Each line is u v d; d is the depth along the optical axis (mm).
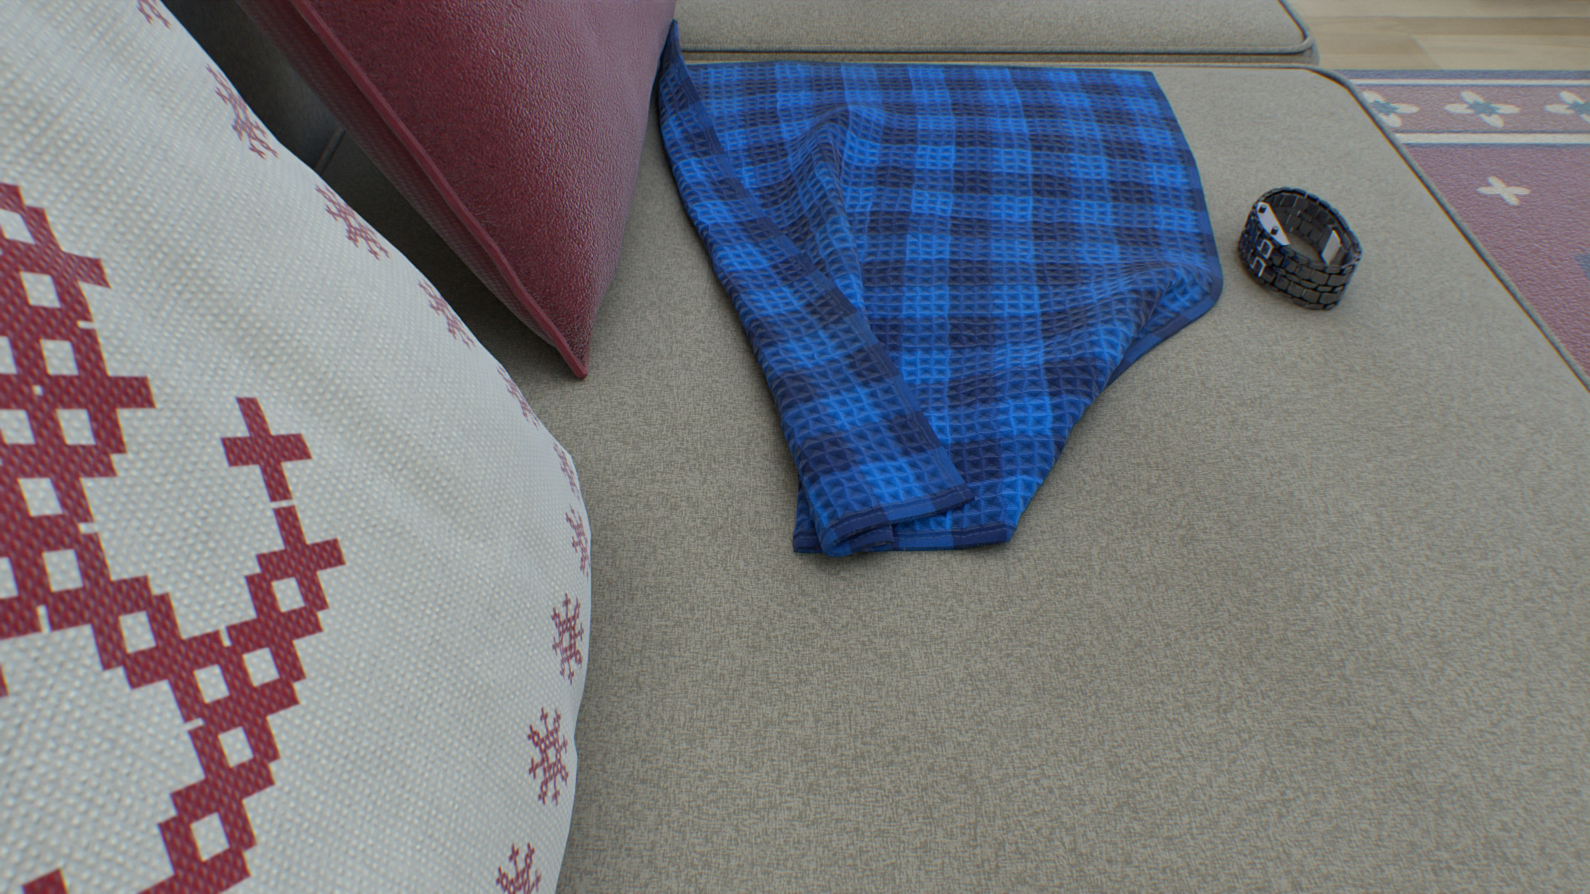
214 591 224
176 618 213
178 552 219
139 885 185
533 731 305
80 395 208
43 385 201
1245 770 389
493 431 328
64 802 178
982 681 428
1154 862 368
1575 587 442
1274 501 474
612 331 564
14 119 216
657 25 673
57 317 208
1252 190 658
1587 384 564
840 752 407
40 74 223
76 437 205
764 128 699
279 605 238
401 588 271
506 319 565
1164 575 452
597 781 391
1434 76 1717
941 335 556
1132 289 545
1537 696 408
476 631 291
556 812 312
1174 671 420
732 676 431
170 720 203
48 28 235
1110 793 388
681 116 686
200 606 220
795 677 432
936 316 564
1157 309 557
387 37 440
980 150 664
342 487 265
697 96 689
